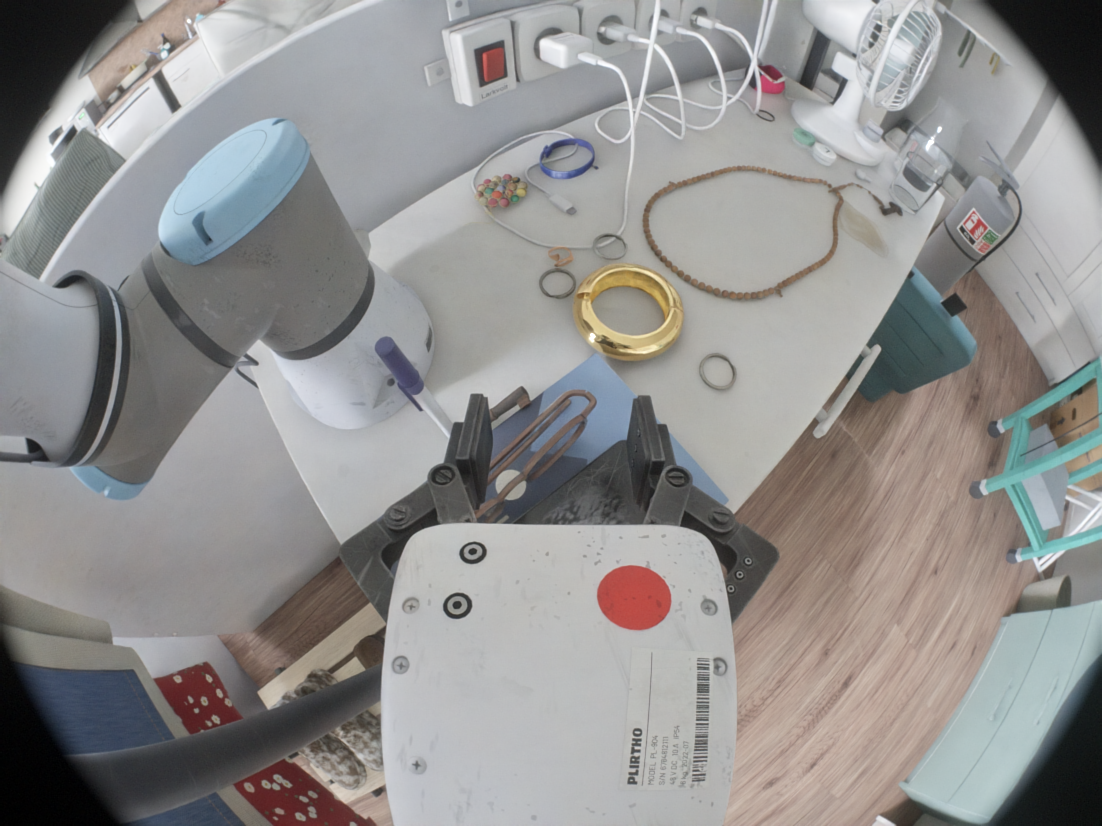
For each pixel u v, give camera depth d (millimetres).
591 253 355
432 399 214
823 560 947
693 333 327
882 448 1041
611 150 406
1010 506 937
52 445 79
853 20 246
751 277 347
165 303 132
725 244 359
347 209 353
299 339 215
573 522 251
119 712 113
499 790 69
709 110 445
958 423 1058
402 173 365
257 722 118
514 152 407
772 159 411
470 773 72
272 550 706
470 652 96
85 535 276
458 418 307
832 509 990
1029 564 842
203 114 169
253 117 206
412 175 376
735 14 403
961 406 1079
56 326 68
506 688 89
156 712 152
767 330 328
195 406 173
